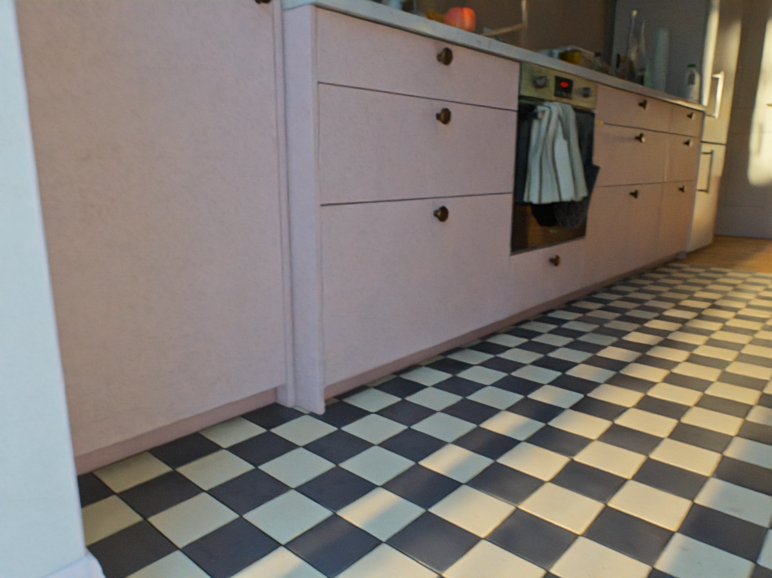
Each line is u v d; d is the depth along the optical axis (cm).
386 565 81.3
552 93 189.6
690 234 348.6
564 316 215.4
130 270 100.7
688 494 99.0
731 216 460.4
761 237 448.3
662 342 184.2
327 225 123.2
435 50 141.6
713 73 331.9
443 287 159.6
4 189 52.7
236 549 84.5
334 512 93.8
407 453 112.7
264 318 124.5
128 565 81.0
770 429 123.6
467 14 149.9
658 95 262.6
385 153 133.5
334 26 116.4
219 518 91.8
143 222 101.2
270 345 126.9
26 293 55.4
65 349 94.5
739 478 104.2
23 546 58.6
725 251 380.8
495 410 132.6
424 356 166.3
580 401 137.9
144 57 97.0
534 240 195.7
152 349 106.0
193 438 118.6
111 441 102.8
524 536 87.7
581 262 230.1
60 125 89.0
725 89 358.2
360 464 108.6
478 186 165.2
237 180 114.2
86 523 90.4
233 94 110.7
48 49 86.2
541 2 294.8
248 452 112.9
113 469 106.5
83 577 62.9
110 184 95.9
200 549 84.5
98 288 97.0
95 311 97.2
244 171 115.1
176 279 107.5
